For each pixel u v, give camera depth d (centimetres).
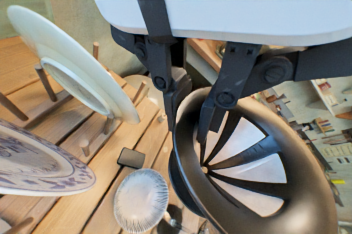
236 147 11.9
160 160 30.2
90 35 41.7
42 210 14.5
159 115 36.0
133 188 23.7
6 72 20.0
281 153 9.3
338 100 129.6
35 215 14.0
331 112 122.4
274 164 9.3
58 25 30.1
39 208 14.5
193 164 5.8
